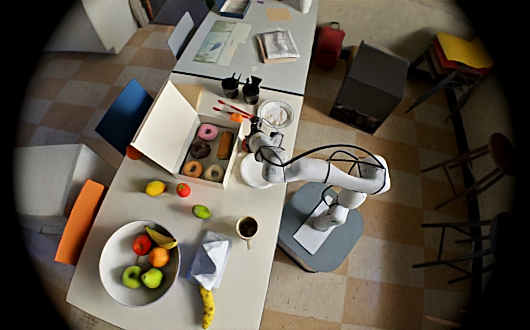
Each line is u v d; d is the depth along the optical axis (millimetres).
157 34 2441
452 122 2108
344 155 1873
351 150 1897
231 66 1225
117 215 856
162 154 818
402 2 1707
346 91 1679
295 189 1724
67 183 875
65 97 2013
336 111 2047
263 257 822
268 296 1407
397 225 1640
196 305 742
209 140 998
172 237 755
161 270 739
